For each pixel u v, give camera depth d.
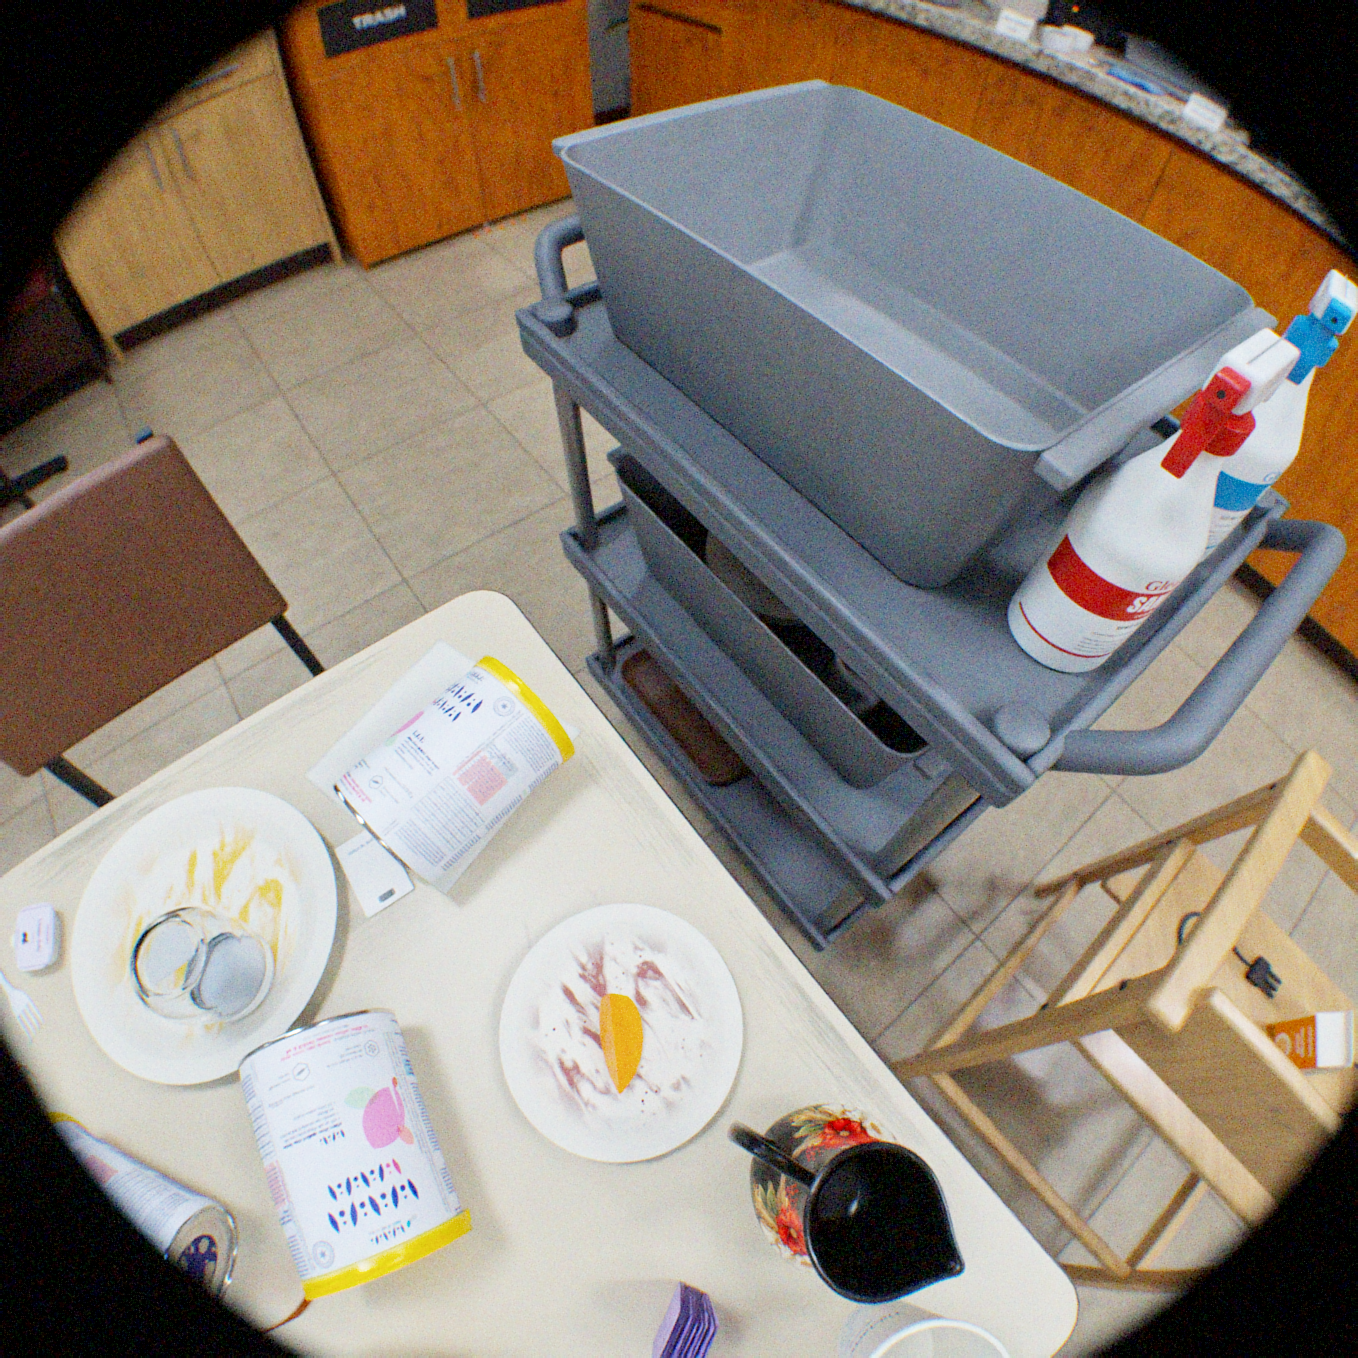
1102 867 0.994
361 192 2.059
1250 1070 0.477
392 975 0.471
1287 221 1.090
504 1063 0.433
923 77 1.526
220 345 2.056
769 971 0.482
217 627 0.763
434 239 2.337
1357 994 1.144
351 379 1.957
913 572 0.515
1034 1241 0.395
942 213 0.662
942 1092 0.927
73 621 0.644
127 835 0.493
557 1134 0.414
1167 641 0.496
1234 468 0.466
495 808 0.474
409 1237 0.322
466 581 1.583
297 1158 0.329
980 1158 1.029
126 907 0.478
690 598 0.871
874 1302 0.269
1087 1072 1.095
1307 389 0.421
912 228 0.696
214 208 1.886
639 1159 0.408
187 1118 0.411
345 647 1.482
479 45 1.928
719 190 0.671
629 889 0.508
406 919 0.491
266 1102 0.345
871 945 1.203
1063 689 0.492
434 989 0.468
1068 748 0.446
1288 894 1.254
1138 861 0.901
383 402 1.903
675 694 1.234
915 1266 0.286
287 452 1.794
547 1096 0.429
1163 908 0.744
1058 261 0.598
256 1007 0.449
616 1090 0.439
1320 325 0.365
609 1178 0.413
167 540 0.671
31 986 0.442
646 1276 0.384
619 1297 0.378
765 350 0.490
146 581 0.678
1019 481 0.397
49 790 1.280
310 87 1.723
